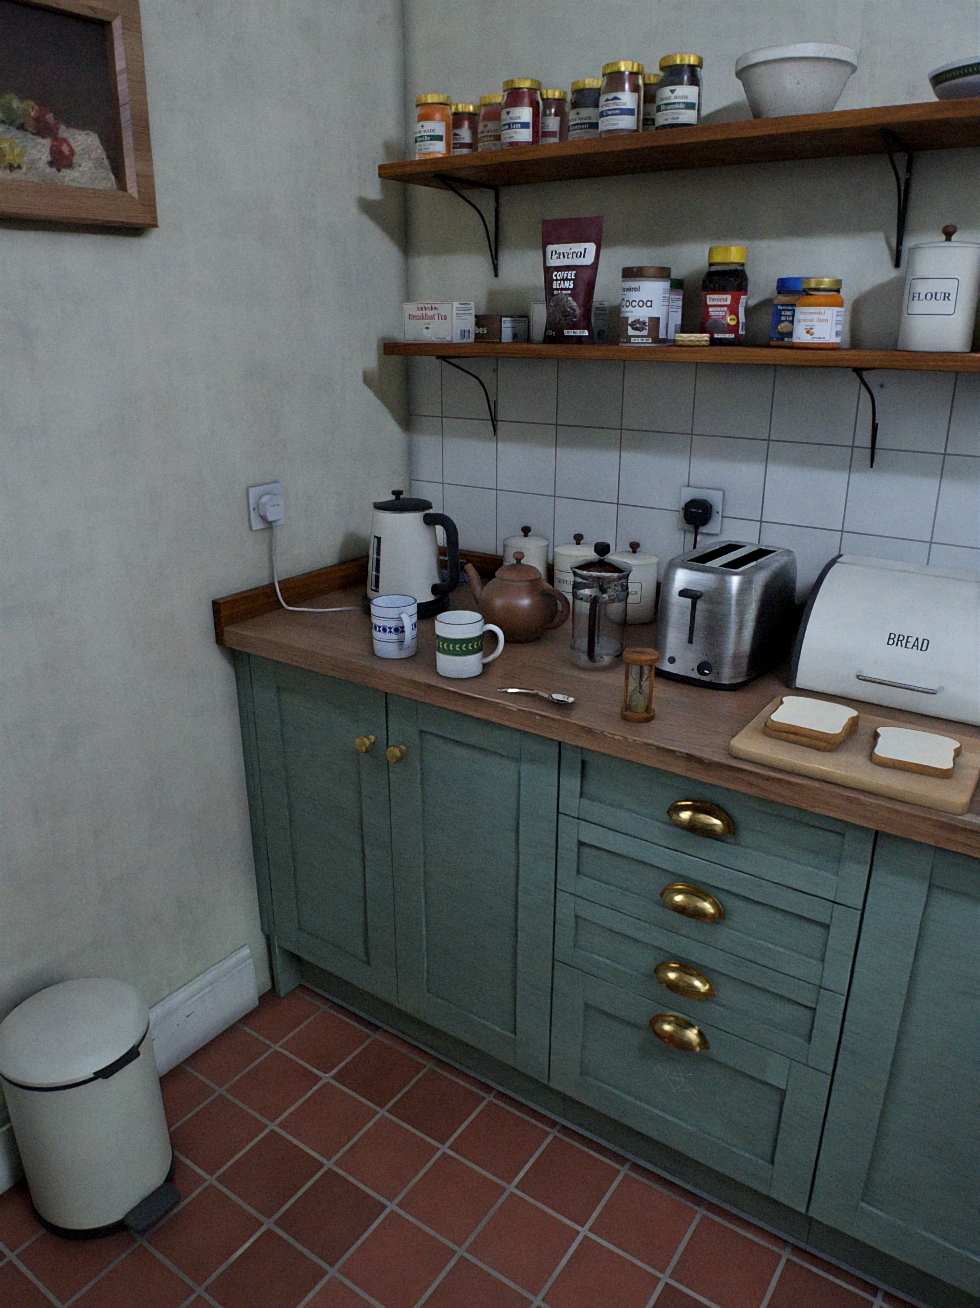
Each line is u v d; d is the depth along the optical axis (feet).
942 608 4.529
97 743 5.325
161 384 5.209
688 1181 5.317
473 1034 5.730
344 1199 5.270
